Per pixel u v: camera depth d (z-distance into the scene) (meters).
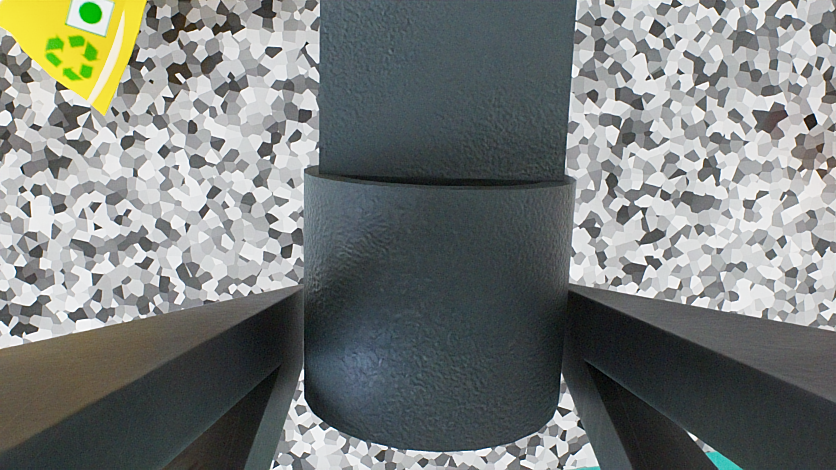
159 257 0.225
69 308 0.227
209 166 0.222
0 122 0.218
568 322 0.100
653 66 0.221
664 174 0.226
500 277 0.079
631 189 0.226
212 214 0.224
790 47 0.221
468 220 0.077
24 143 0.219
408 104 0.087
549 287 0.085
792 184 0.228
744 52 0.221
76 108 0.218
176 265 0.226
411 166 0.088
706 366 0.061
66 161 0.220
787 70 0.222
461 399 0.081
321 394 0.089
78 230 0.223
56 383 0.050
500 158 0.088
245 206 0.224
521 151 0.088
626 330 0.078
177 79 0.217
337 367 0.085
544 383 0.088
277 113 0.220
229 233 0.225
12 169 0.220
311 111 0.220
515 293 0.081
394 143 0.088
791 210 0.229
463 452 0.238
